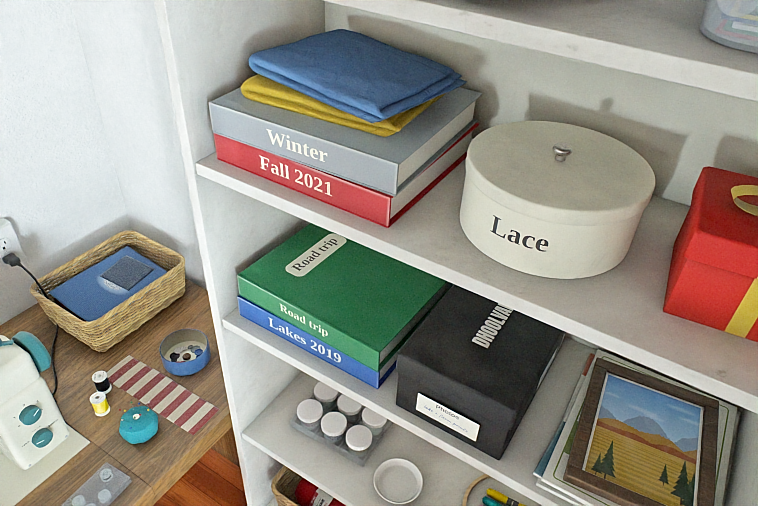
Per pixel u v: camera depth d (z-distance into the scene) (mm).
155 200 1462
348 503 1050
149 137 1336
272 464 1325
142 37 1171
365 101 644
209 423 1186
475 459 775
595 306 588
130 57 1225
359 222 685
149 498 1080
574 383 882
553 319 583
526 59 761
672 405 825
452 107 748
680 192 741
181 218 1438
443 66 735
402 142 668
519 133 686
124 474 1092
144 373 1278
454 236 671
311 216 704
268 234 982
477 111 838
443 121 715
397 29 841
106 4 1180
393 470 1091
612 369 864
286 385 1241
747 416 810
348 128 690
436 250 649
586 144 670
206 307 1447
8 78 1192
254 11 769
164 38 679
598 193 589
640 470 742
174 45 682
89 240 1505
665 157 729
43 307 1335
